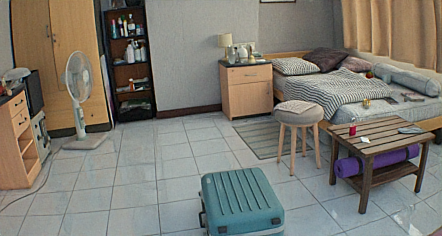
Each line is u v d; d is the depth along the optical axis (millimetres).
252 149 2582
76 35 2899
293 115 2012
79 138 2901
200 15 3277
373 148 1545
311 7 3809
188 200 1954
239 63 3150
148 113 3441
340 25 3780
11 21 2757
